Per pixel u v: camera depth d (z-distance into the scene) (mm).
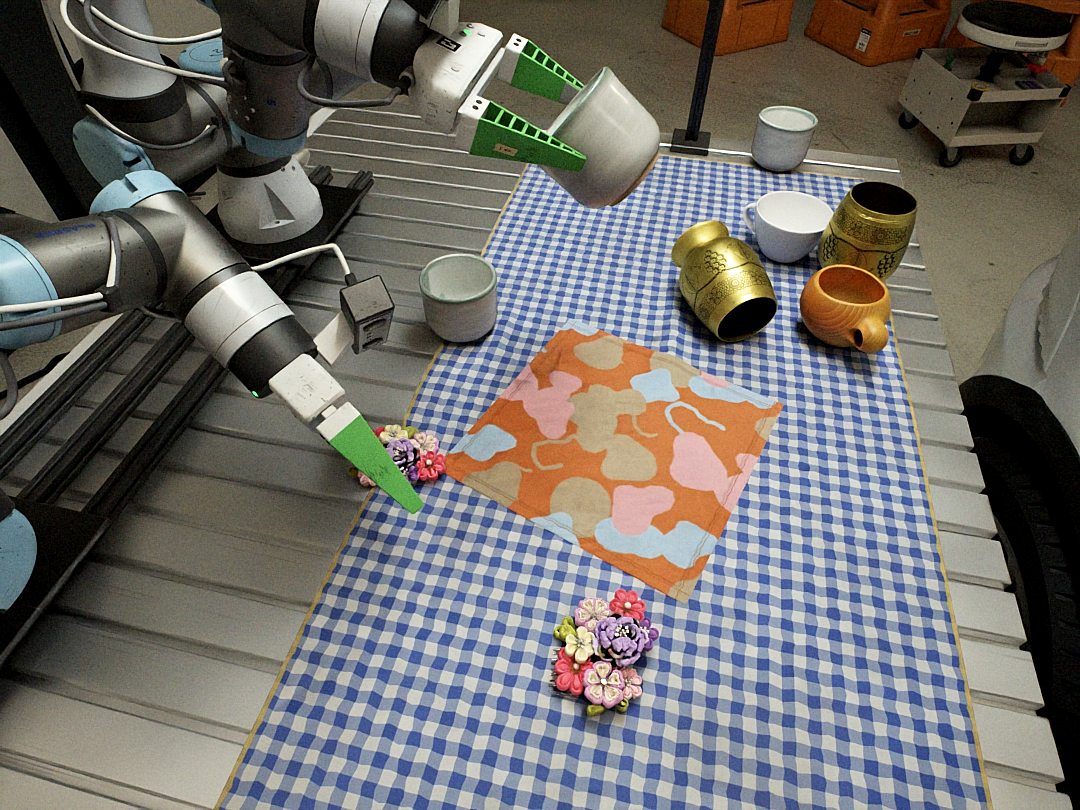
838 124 2776
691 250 754
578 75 3100
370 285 443
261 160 768
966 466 630
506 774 451
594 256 853
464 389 693
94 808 437
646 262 845
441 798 441
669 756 459
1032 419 783
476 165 1011
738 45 3278
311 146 1049
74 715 476
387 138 1068
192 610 530
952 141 2428
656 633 497
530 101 2908
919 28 3157
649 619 502
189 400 655
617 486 610
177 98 631
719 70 3148
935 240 2208
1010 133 2513
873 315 681
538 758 458
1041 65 2484
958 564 561
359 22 444
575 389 693
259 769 452
